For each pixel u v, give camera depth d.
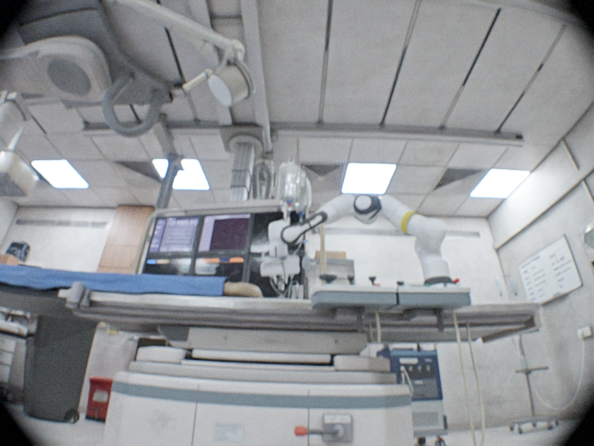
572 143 2.909
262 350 1.028
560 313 3.016
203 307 1.019
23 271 1.077
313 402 0.822
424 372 2.507
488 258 4.235
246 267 2.210
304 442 0.773
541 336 3.276
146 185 4.077
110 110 2.096
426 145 3.289
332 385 0.852
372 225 4.495
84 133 3.044
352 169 3.682
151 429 0.778
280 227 1.558
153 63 2.484
